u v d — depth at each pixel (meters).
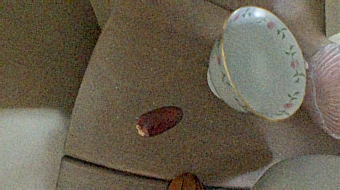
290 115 0.088
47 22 0.305
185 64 0.141
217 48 0.091
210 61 0.105
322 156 0.098
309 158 0.103
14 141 0.291
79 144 0.113
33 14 0.257
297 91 0.100
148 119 0.109
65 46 0.423
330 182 0.074
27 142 0.338
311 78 0.186
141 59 0.132
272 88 0.122
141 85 0.130
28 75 0.295
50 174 0.494
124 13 0.134
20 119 0.298
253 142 0.148
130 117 0.124
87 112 0.117
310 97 0.180
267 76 0.129
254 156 0.147
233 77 0.136
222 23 0.157
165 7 0.144
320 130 0.179
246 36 0.123
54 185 0.539
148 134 0.109
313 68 0.190
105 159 0.116
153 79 0.133
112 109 0.122
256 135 0.150
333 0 0.211
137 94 0.128
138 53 0.132
